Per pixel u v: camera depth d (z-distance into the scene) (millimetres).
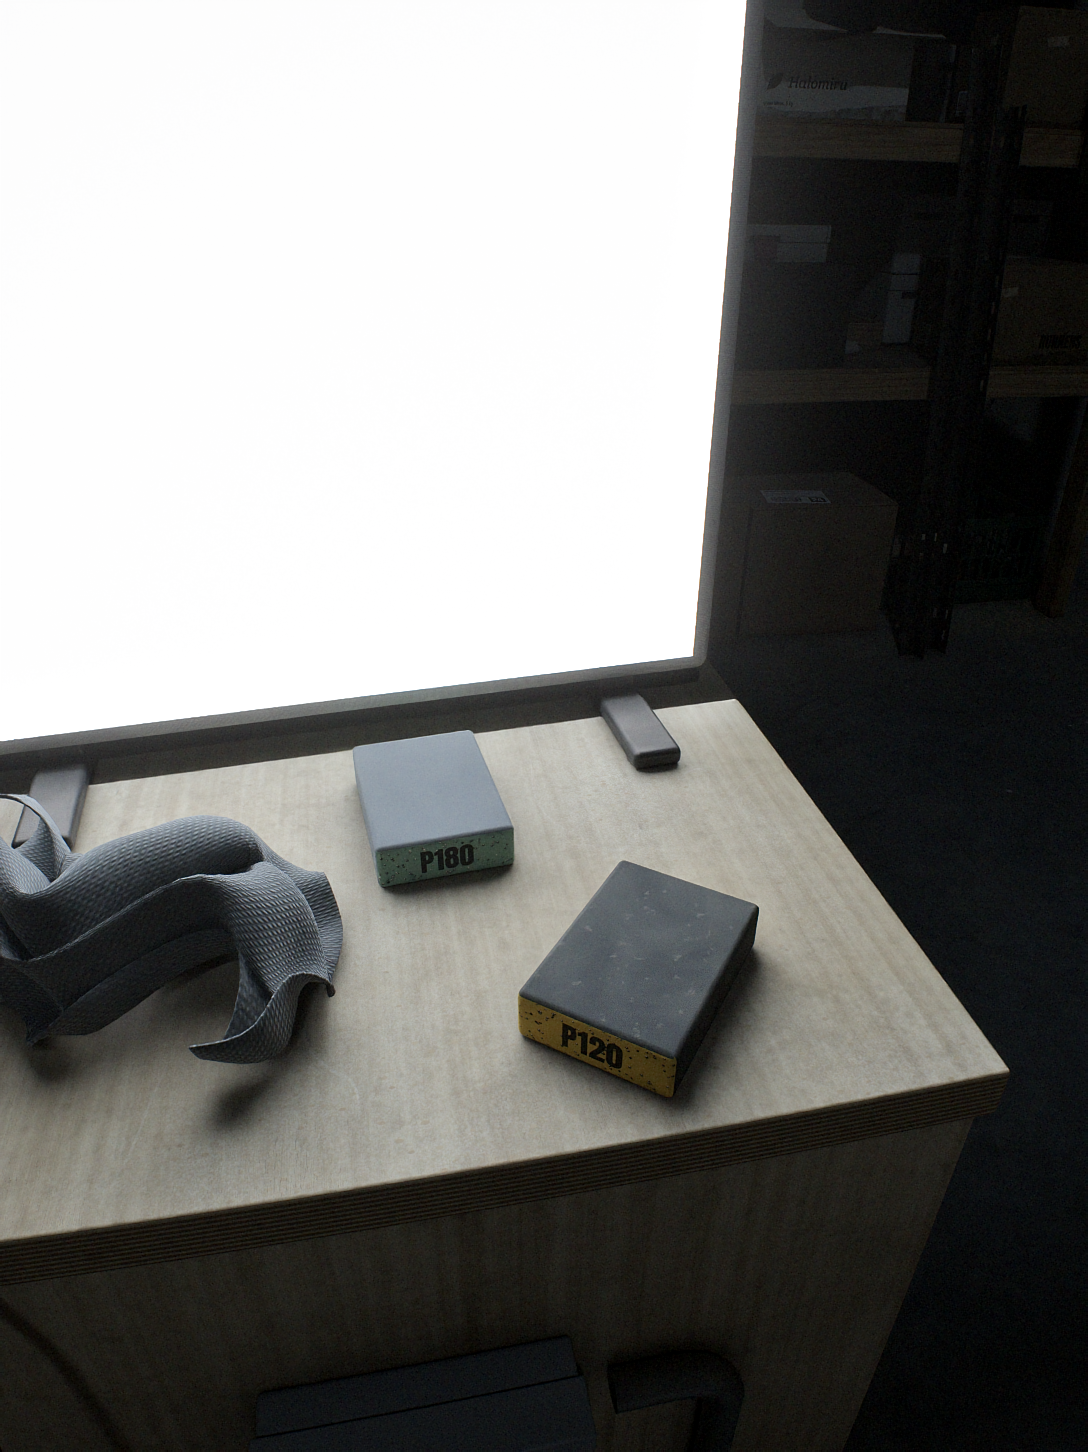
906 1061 387
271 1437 393
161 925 395
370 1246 373
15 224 417
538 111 451
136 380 463
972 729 2000
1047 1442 867
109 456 477
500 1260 395
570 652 604
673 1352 466
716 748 592
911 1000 415
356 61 421
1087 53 1829
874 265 2299
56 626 511
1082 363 2166
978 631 2417
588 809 537
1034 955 1429
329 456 506
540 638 594
